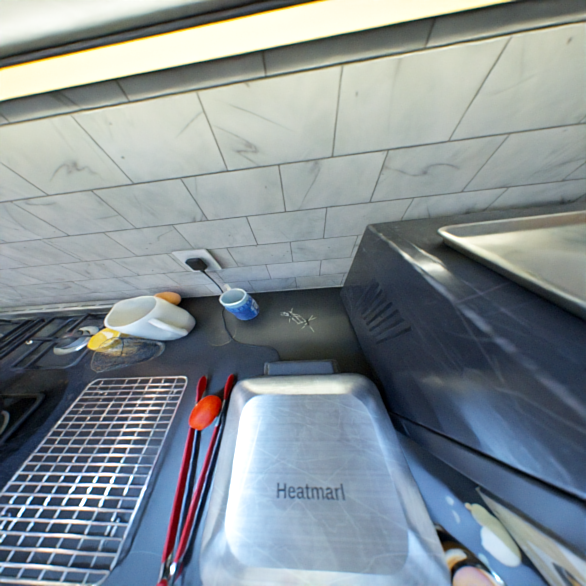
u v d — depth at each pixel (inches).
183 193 9.45
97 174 8.46
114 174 8.48
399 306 7.52
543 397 3.21
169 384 13.29
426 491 8.03
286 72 5.76
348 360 13.19
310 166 8.39
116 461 10.09
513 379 3.65
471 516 7.39
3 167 8.07
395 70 5.78
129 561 7.46
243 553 5.20
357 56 5.50
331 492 5.90
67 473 9.49
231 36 4.88
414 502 5.67
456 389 5.11
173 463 9.75
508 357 3.69
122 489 9.18
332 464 6.42
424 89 6.19
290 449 6.87
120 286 18.78
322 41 5.24
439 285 5.34
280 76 5.86
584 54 5.59
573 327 3.83
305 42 5.24
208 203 10.04
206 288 19.77
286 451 6.84
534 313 4.21
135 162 8.03
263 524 5.56
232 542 5.36
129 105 6.35
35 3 3.62
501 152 8.08
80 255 13.92
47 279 17.08
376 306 9.76
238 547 5.28
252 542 5.32
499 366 3.89
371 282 10.02
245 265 15.83
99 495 8.73
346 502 5.71
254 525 5.56
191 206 10.19
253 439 7.24
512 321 4.10
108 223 11.14
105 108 6.42
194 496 8.18
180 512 8.18
